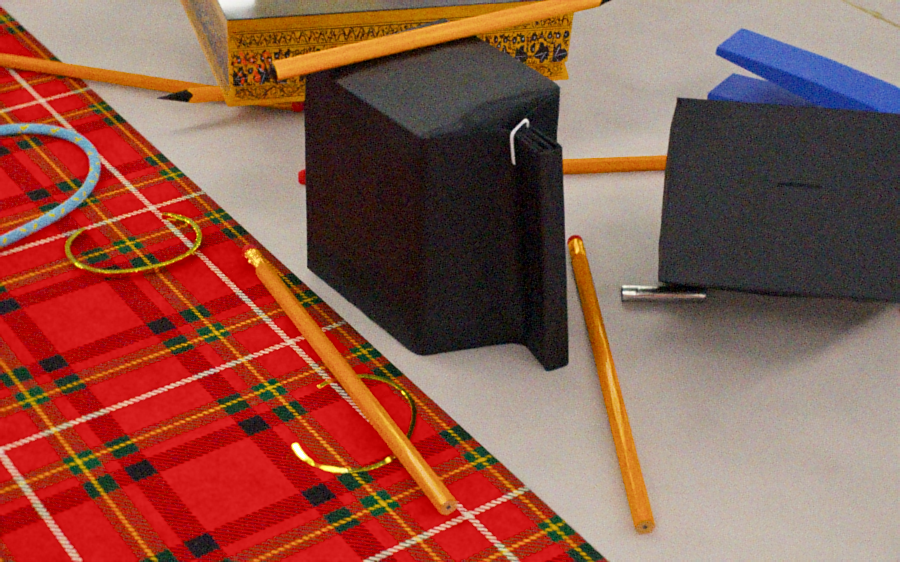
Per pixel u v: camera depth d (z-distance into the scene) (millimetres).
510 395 633
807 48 906
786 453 609
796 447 612
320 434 607
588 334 669
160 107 823
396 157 612
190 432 606
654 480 594
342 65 640
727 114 626
